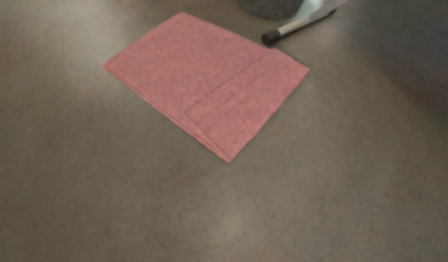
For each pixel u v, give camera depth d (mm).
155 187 255
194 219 237
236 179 263
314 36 421
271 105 308
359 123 309
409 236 222
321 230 231
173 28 416
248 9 453
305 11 478
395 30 471
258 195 253
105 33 417
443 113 329
